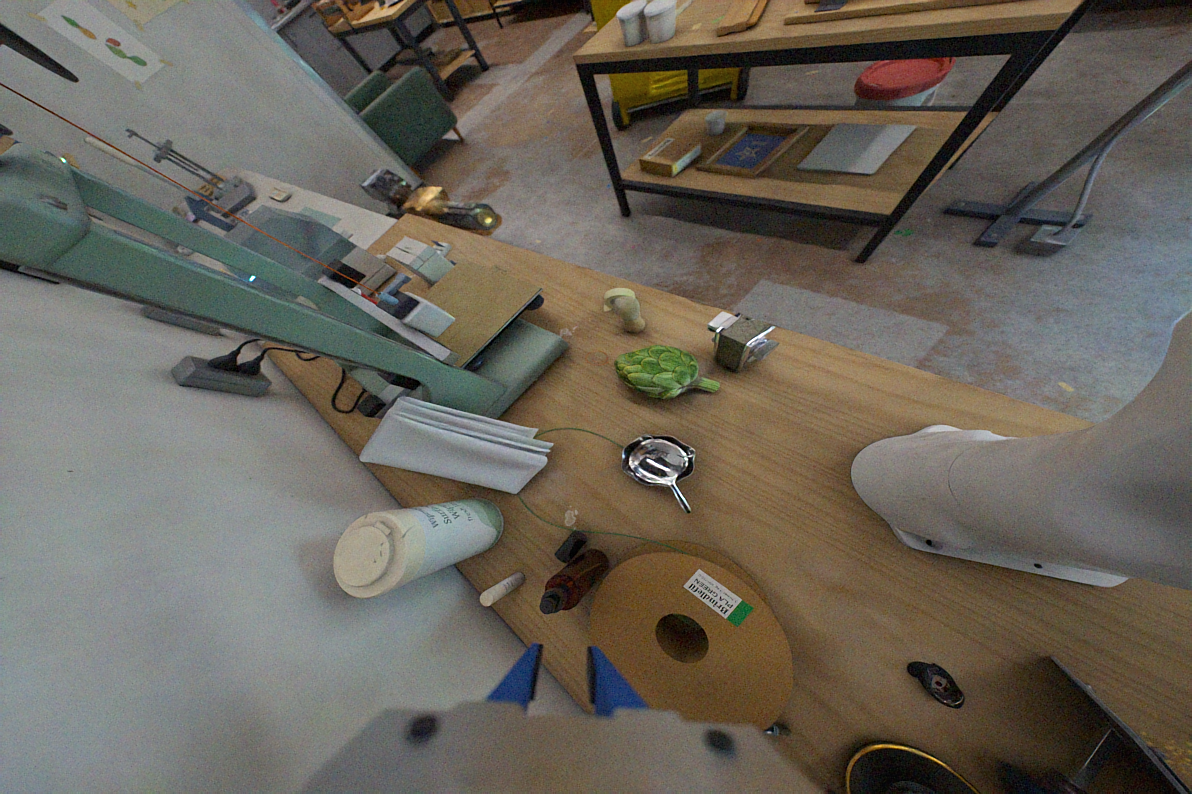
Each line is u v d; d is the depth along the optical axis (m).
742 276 1.521
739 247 1.589
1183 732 0.259
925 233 1.333
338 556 0.351
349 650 0.318
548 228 2.103
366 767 0.056
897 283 1.291
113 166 1.691
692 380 0.444
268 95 1.888
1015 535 0.221
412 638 0.363
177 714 0.224
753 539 0.398
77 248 0.171
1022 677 0.294
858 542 0.366
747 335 0.382
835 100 1.766
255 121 1.915
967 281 1.215
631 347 0.558
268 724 0.242
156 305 0.230
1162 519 0.156
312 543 0.412
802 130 1.395
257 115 1.906
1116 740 0.253
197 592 0.298
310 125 2.076
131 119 1.643
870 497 0.366
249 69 1.788
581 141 2.375
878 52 0.776
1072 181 1.237
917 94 1.368
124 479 0.363
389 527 0.355
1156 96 0.836
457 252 0.830
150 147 1.730
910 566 0.345
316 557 0.396
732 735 0.071
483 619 0.439
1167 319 0.999
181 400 0.544
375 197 2.147
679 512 0.435
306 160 2.163
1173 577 0.162
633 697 0.101
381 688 0.302
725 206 1.717
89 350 0.542
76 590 0.257
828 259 1.421
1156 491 0.148
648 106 2.125
